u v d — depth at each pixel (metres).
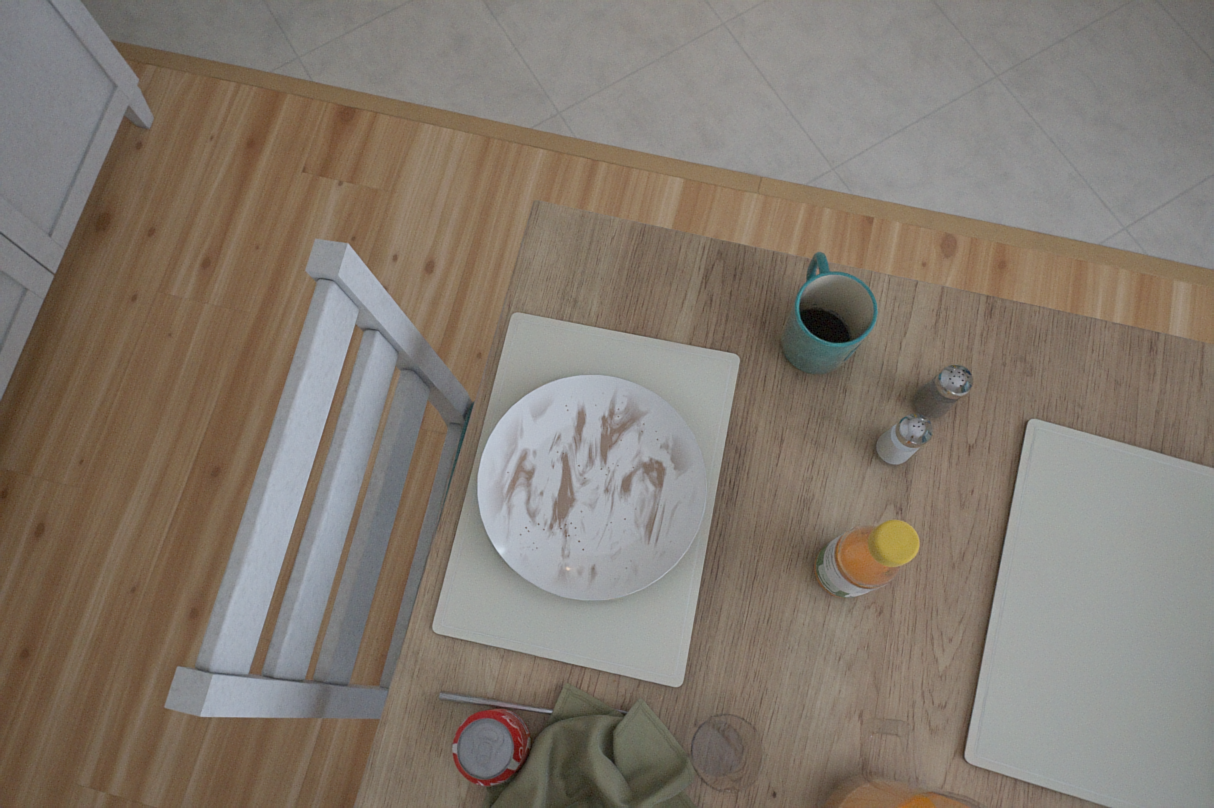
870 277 1.084
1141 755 0.932
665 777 0.933
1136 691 0.949
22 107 1.620
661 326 1.074
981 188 1.938
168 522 1.792
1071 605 0.973
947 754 0.943
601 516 1.005
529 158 1.985
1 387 1.720
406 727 0.962
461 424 1.379
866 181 1.949
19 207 1.670
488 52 2.057
